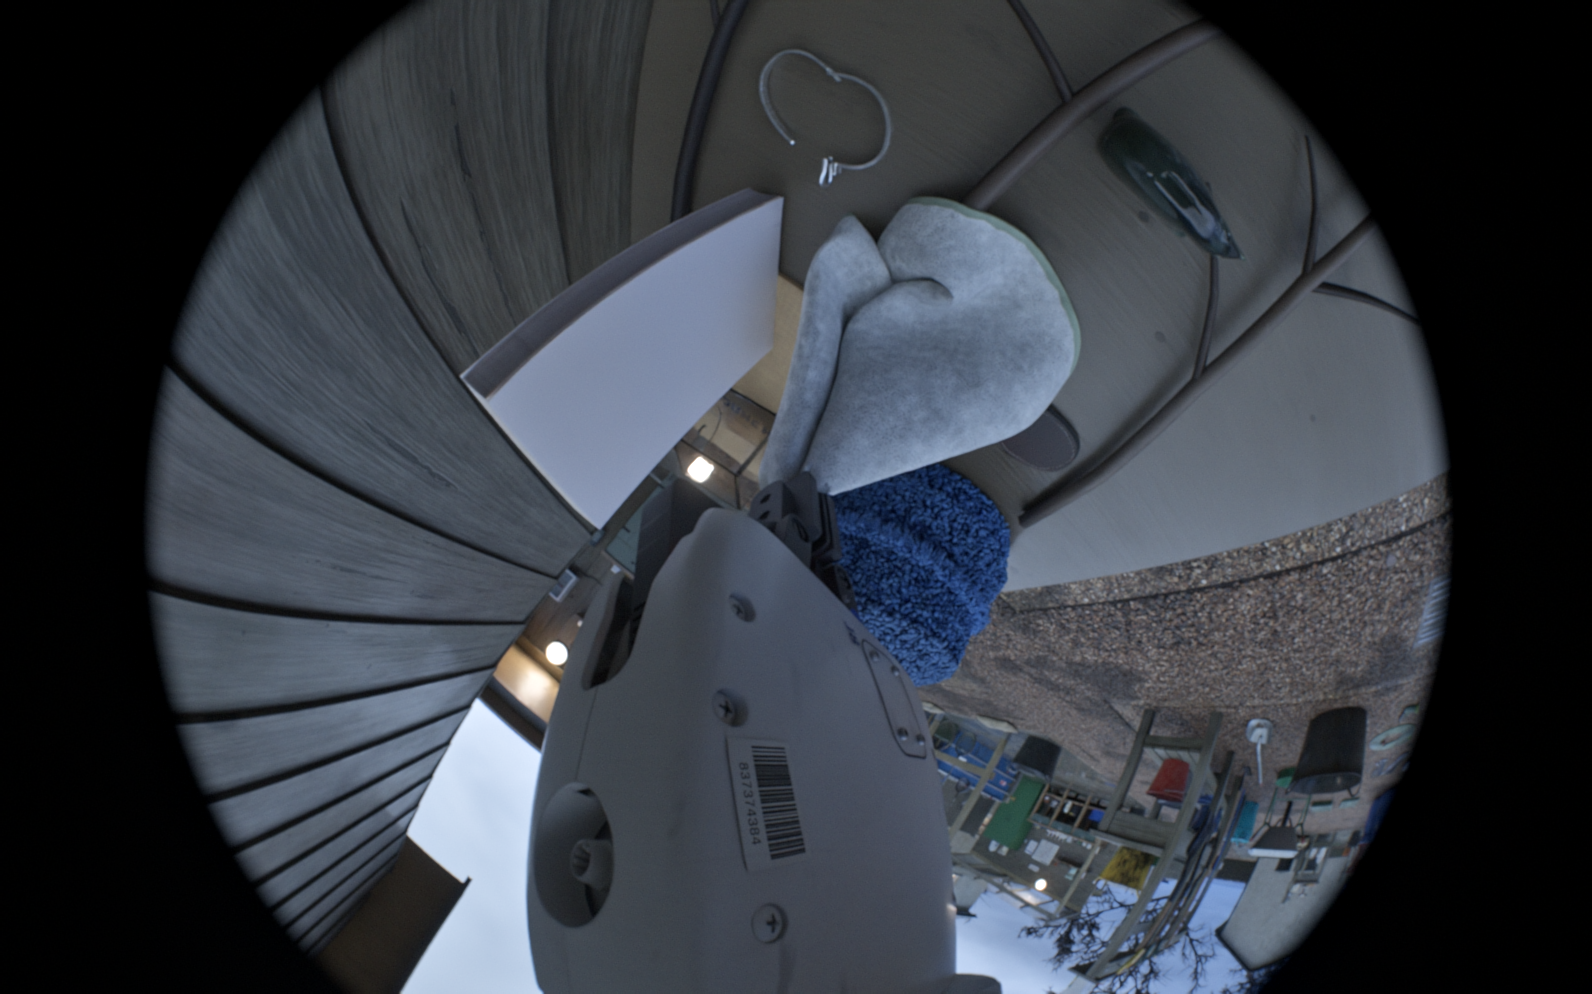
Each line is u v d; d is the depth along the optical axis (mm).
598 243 263
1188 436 144
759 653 58
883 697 85
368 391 145
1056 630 1718
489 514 390
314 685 160
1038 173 102
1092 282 127
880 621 254
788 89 116
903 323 186
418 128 55
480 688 642
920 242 146
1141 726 1644
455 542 343
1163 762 1457
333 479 147
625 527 3013
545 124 120
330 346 97
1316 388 61
